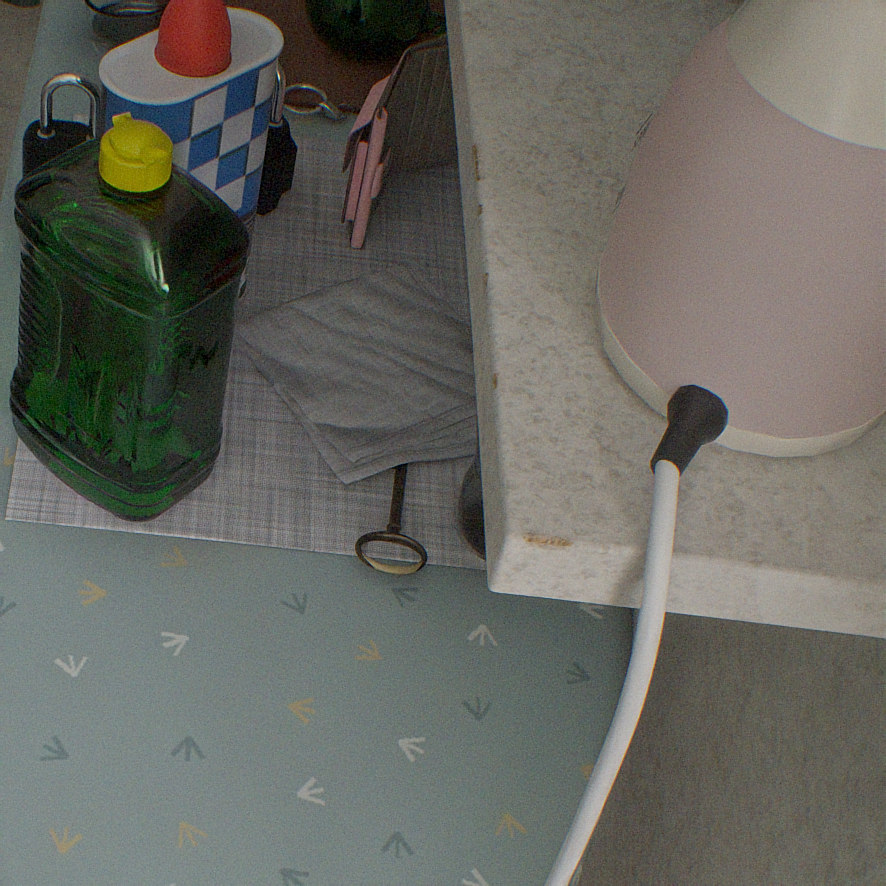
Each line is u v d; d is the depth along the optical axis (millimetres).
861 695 667
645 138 450
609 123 547
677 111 426
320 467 929
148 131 756
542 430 464
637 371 464
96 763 818
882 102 381
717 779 833
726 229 418
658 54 574
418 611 881
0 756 816
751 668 800
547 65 563
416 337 984
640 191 446
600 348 484
